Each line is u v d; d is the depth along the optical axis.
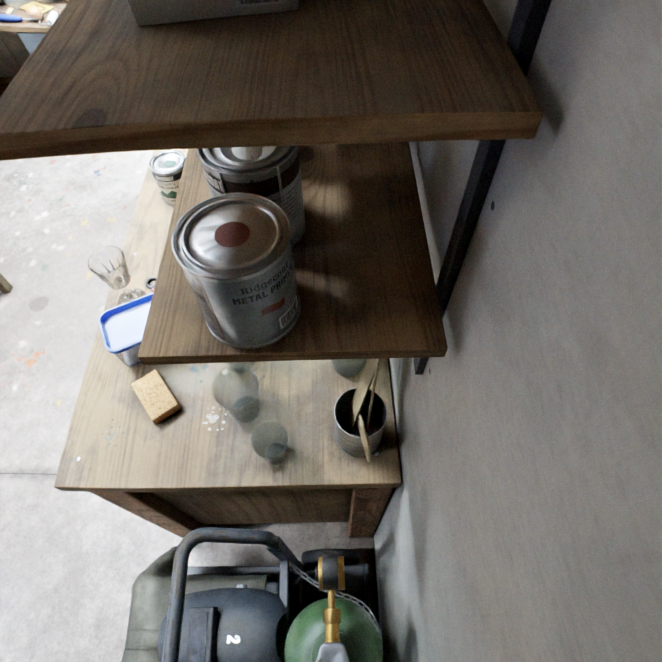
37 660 1.472
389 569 1.183
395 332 0.487
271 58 0.287
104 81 0.279
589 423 0.239
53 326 2.213
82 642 1.488
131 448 0.952
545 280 0.286
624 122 0.200
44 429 1.917
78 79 0.282
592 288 0.234
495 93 0.259
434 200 0.576
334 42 0.297
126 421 0.985
